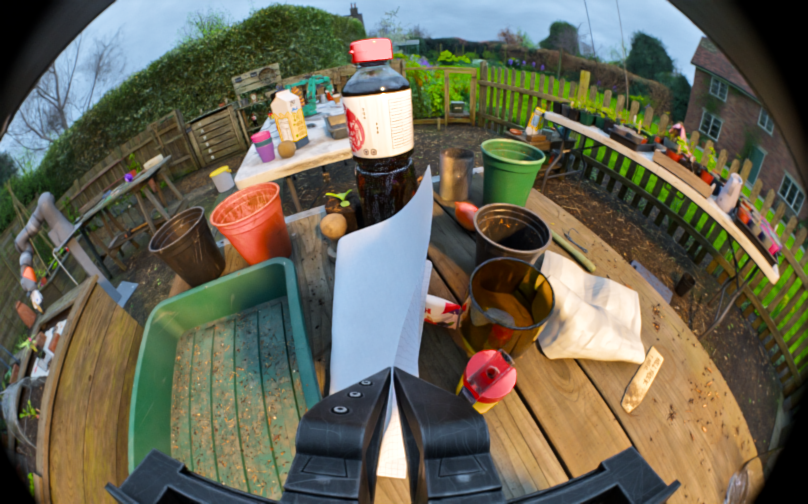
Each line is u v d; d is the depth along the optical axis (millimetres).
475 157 2552
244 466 160
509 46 16612
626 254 1325
